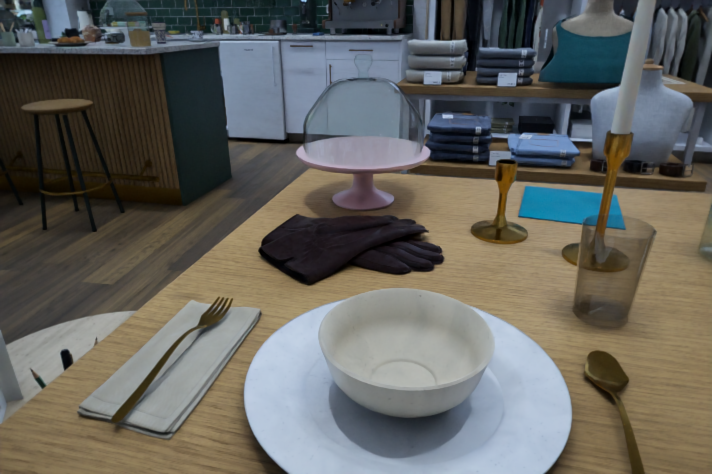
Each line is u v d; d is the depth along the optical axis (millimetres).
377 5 4102
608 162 627
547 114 4521
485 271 649
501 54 2313
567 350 495
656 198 903
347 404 421
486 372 457
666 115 1950
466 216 828
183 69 2951
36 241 2624
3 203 3168
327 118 4435
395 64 4114
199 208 3062
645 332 522
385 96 4235
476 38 4000
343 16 4308
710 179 3533
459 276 637
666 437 392
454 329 460
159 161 3019
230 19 4898
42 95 3038
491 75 2375
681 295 590
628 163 1946
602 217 654
